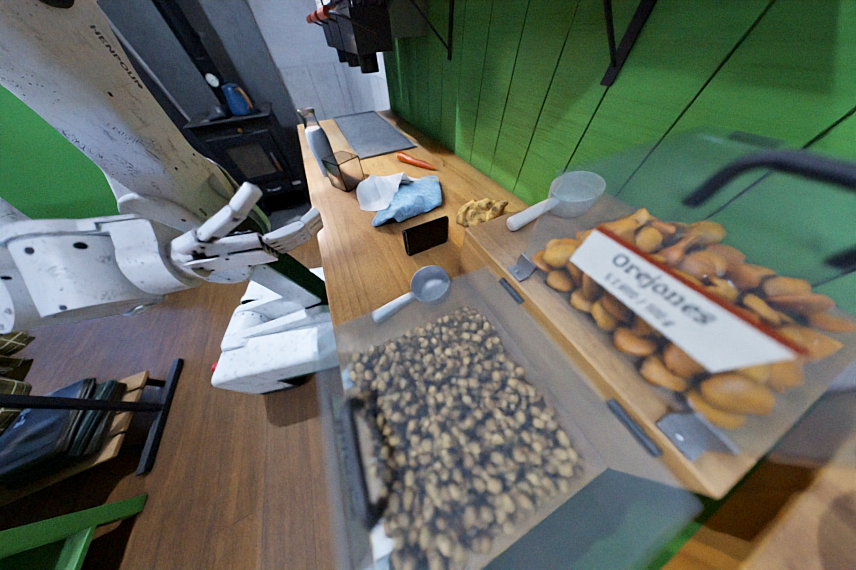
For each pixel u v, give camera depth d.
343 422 0.118
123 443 0.928
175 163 0.385
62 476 0.764
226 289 1.467
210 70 1.397
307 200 2.181
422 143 0.788
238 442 0.911
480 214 0.432
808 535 0.146
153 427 0.931
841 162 0.083
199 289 1.478
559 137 0.378
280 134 1.682
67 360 1.188
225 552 0.718
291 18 1.587
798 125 0.186
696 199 0.119
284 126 2.000
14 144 0.970
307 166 0.704
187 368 1.126
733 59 0.203
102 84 0.292
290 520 0.758
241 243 0.249
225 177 0.512
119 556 0.723
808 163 0.088
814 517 0.151
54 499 0.823
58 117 0.294
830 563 0.138
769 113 0.196
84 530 0.666
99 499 0.817
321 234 0.466
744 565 0.140
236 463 0.866
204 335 1.247
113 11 1.283
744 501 0.174
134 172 0.358
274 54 1.679
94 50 0.288
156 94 1.484
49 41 0.246
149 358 1.172
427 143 0.786
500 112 0.476
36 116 0.942
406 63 0.791
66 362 1.180
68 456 0.740
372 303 0.343
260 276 0.624
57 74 0.263
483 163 0.593
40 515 0.796
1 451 0.720
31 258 0.187
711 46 0.211
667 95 0.248
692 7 0.213
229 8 1.435
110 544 0.742
